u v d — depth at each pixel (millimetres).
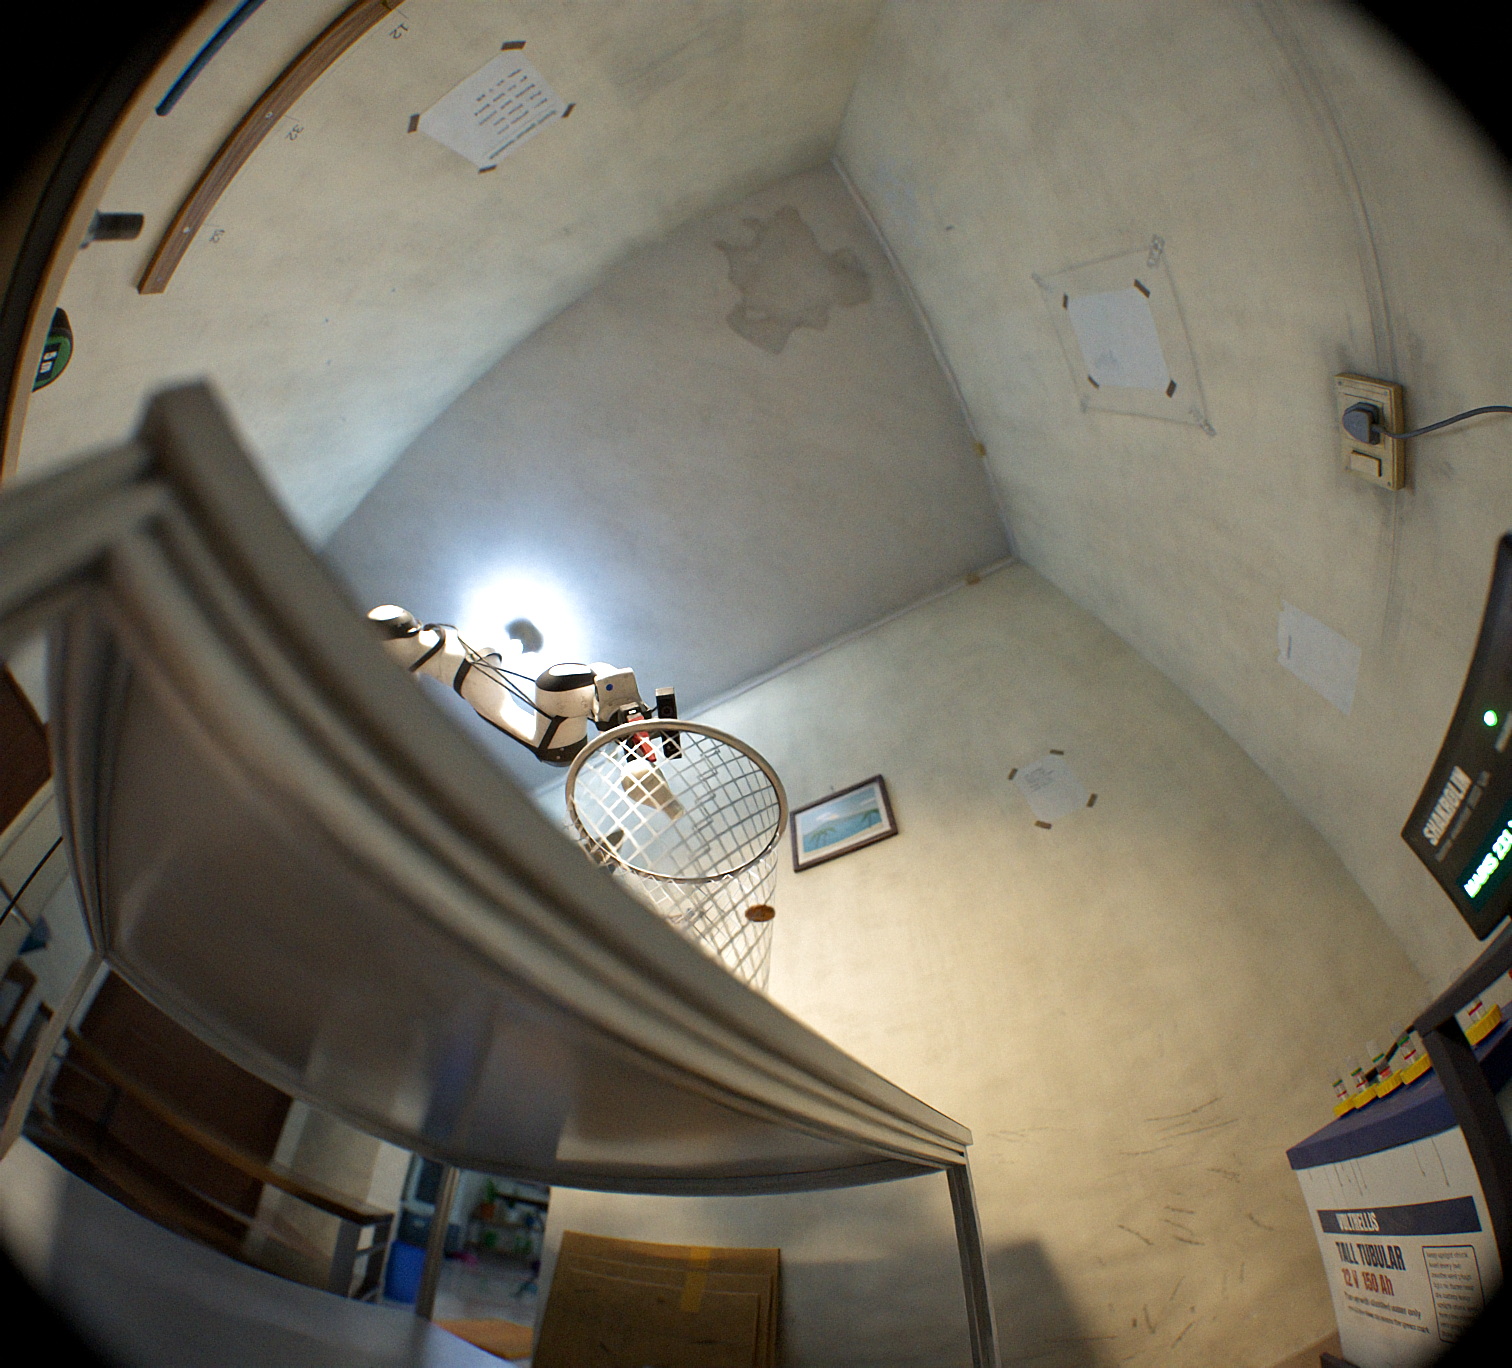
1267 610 705
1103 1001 790
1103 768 1178
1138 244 509
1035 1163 632
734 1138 430
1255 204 257
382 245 600
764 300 1619
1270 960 627
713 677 2586
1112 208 495
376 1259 788
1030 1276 472
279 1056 487
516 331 1520
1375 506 357
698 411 1872
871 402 1856
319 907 193
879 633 2280
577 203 906
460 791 149
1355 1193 166
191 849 177
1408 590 347
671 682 2597
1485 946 227
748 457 1987
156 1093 582
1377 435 286
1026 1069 778
